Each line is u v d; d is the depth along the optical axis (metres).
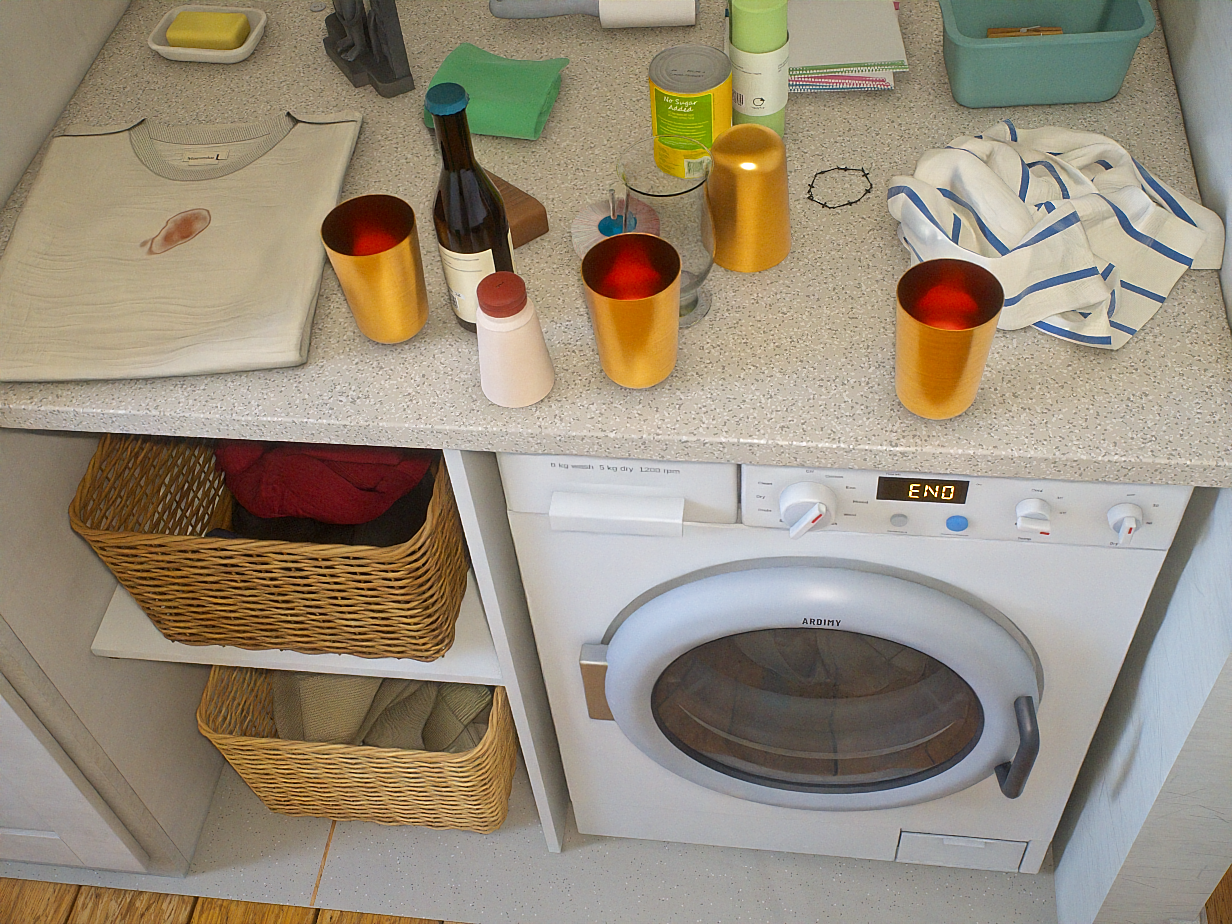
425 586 1.387
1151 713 1.319
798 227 1.240
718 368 1.135
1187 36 1.311
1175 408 1.070
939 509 1.190
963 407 1.062
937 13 1.439
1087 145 1.205
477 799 1.878
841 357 1.133
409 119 1.390
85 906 1.827
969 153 1.165
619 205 1.254
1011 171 1.165
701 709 1.559
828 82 1.352
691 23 1.443
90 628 1.560
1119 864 1.416
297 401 1.148
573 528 1.236
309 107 1.417
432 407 1.132
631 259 1.097
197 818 1.868
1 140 1.344
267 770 1.753
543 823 1.758
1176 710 1.234
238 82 1.456
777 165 1.138
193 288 1.229
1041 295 1.135
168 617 1.493
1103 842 1.492
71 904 1.833
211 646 1.550
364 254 1.172
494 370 1.098
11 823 1.735
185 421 1.154
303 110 1.414
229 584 1.411
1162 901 1.459
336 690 1.764
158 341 1.193
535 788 1.682
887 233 1.226
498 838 1.844
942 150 1.187
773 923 1.742
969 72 1.292
